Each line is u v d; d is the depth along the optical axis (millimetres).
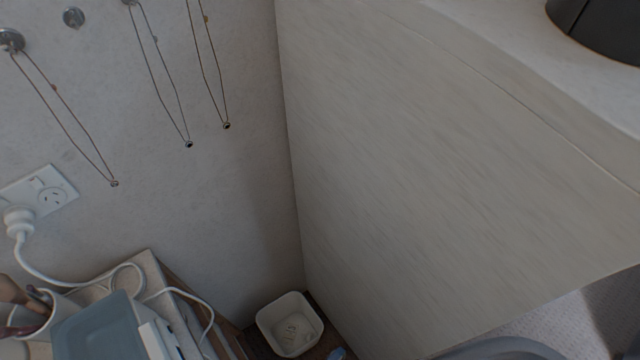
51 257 437
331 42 323
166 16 329
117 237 506
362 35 276
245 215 698
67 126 334
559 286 202
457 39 194
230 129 509
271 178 663
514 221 221
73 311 419
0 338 327
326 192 548
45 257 429
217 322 936
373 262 516
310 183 598
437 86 232
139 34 323
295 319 1281
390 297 525
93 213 442
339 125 396
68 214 411
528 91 167
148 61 352
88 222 445
